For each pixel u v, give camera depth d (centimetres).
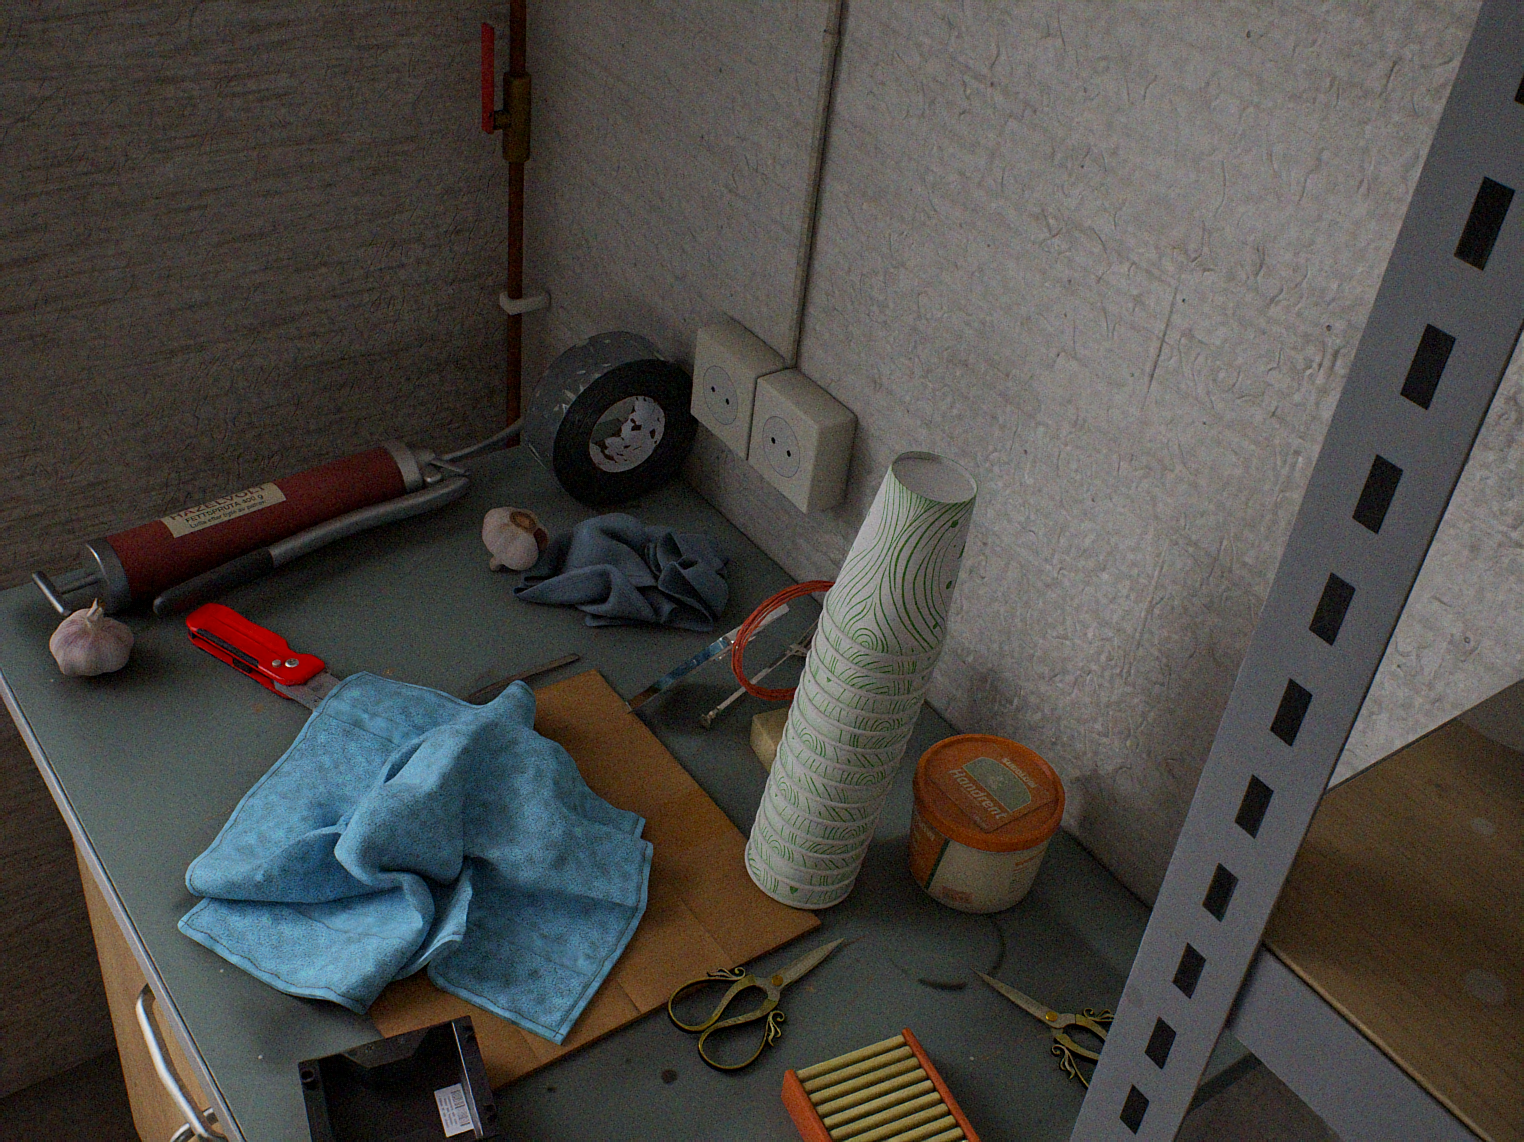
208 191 144.3
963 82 108.9
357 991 101.5
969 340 115.9
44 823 171.4
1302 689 46.5
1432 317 39.8
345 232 154.6
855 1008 107.5
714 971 108.0
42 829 171.6
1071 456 110.9
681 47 134.2
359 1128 96.2
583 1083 100.7
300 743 119.6
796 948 110.9
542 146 157.9
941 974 110.5
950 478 98.2
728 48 129.0
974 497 96.2
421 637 131.7
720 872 114.9
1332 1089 50.6
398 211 156.7
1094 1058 105.6
